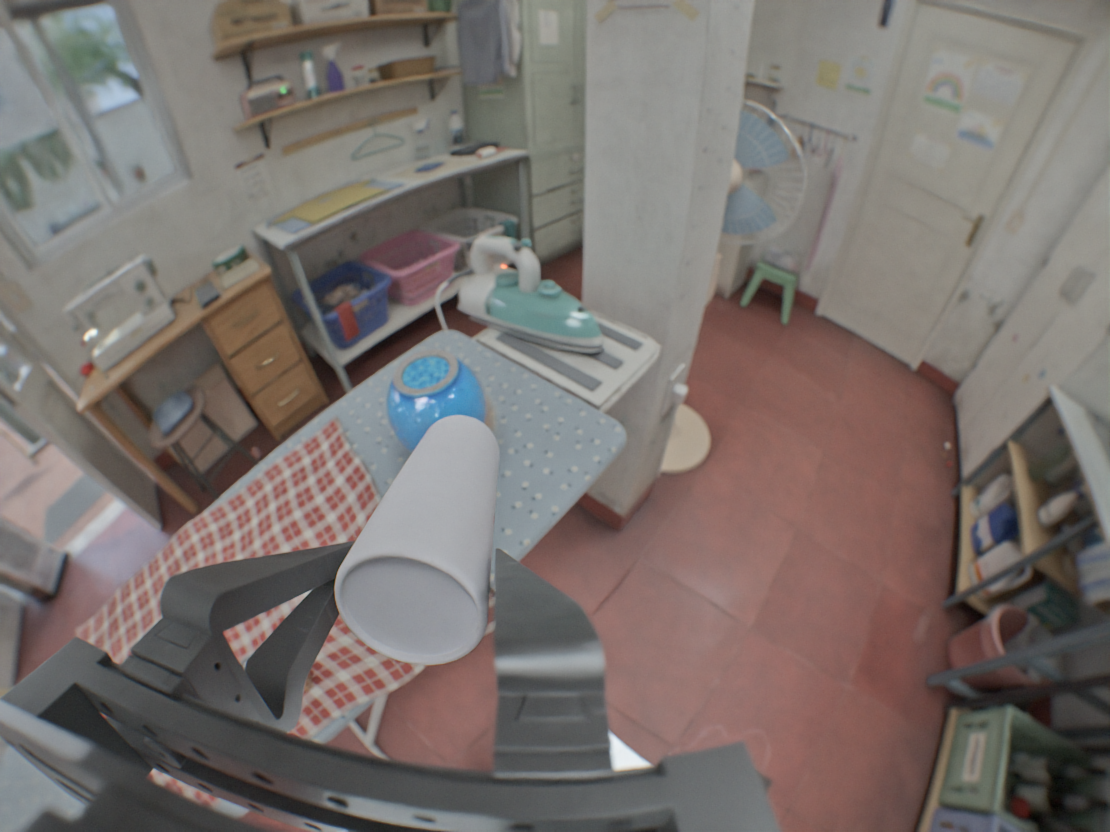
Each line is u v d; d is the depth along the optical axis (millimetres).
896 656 909
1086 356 639
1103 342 575
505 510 445
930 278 1552
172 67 717
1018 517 768
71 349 887
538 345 651
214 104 930
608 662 1049
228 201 1232
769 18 1232
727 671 995
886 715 784
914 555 1149
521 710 57
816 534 1275
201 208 1143
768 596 1143
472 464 181
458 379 413
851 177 1563
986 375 1341
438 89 1702
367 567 107
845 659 948
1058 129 654
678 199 538
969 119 924
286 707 78
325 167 1527
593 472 478
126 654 271
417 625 114
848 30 1035
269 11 755
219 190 1169
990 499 1027
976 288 1343
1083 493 580
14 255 582
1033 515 743
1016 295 1171
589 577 1237
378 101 1506
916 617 983
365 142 1567
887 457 1484
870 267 1816
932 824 484
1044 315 912
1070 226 774
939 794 535
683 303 715
